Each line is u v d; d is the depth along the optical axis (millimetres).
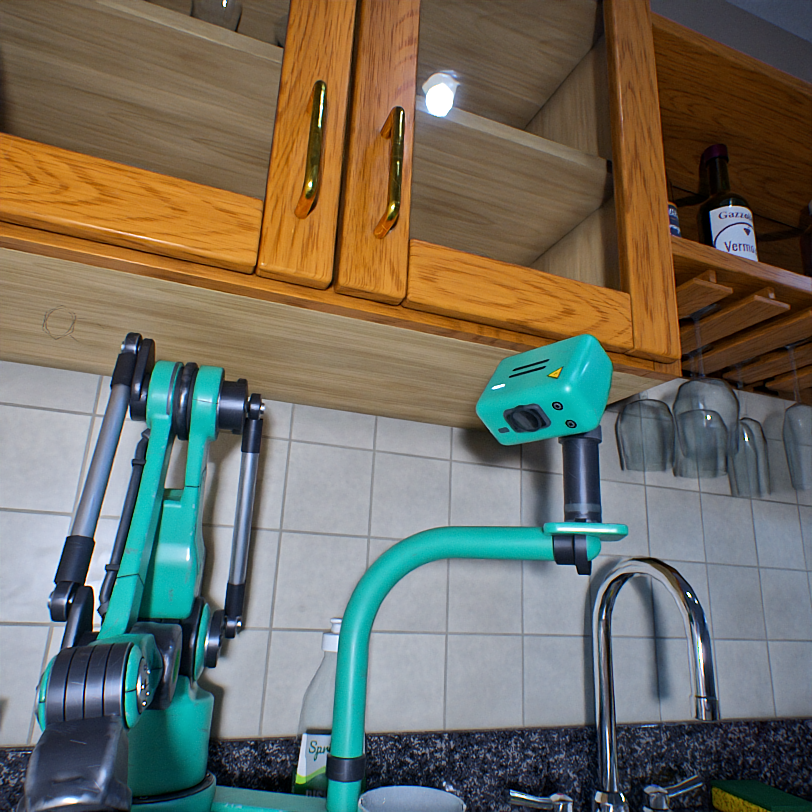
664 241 623
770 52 1399
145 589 483
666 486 953
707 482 986
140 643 345
